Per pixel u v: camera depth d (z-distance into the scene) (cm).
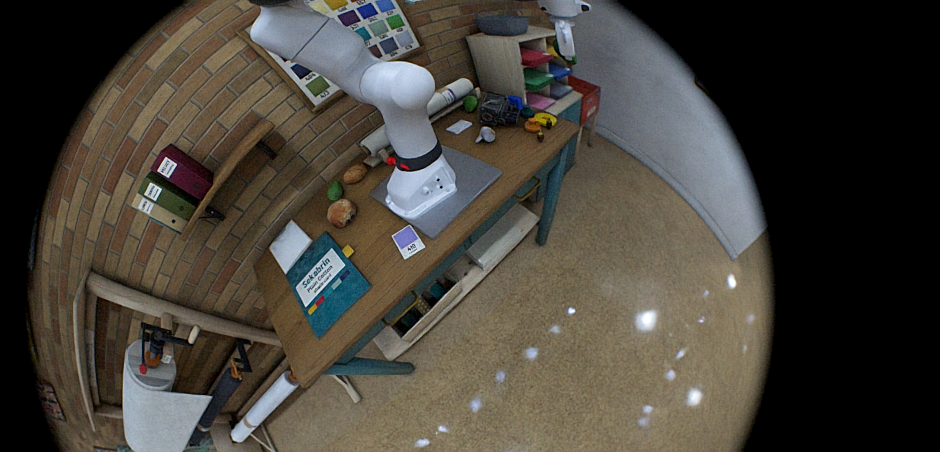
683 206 80.9
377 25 39.7
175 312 68.6
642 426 73.5
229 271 85.1
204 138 43.2
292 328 69.5
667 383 72.2
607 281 108.6
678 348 73.1
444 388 132.5
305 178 79.9
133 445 48.9
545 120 54.4
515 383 117.7
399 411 138.3
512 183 54.8
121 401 63.2
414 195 56.8
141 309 53.3
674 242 85.6
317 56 21.0
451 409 127.2
